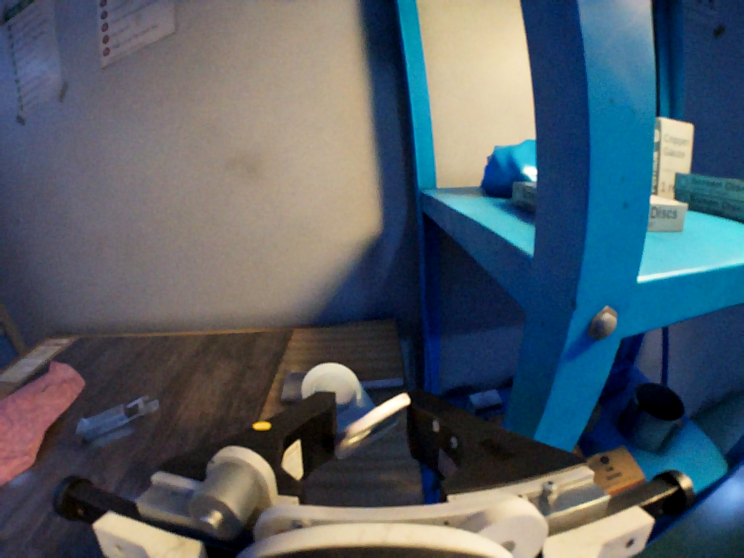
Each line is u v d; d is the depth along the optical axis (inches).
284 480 2.45
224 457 2.09
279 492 2.24
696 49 13.12
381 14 14.90
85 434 10.91
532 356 5.34
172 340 21.79
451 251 21.57
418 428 4.37
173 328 24.27
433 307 22.29
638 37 2.26
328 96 17.31
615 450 14.44
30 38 12.33
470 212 10.02
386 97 17.37
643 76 2.48
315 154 18.87
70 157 17.47
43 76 14.03
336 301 23.11
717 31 11.95
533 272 5.15
